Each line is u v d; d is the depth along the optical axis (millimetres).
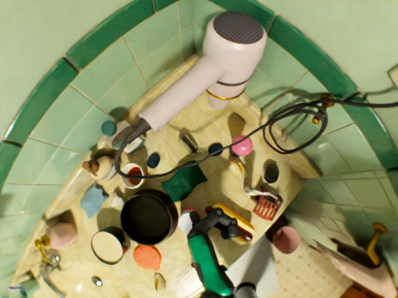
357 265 370
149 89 422
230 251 474
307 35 181
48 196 346
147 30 256
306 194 593
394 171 188
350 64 165
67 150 317
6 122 149
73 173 391
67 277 493
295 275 1238
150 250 456
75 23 150
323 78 211
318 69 206
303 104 250
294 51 215
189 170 476
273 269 967
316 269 1245
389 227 267
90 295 538
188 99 219
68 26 145
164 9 239
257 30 181
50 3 97
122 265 455
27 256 354
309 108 290
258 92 380
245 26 179
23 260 339
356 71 164
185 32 337
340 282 1219
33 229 349
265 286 948
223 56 202
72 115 267
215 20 185
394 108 142
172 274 458
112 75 281
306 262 1256
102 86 282
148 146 507
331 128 277
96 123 346
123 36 230
